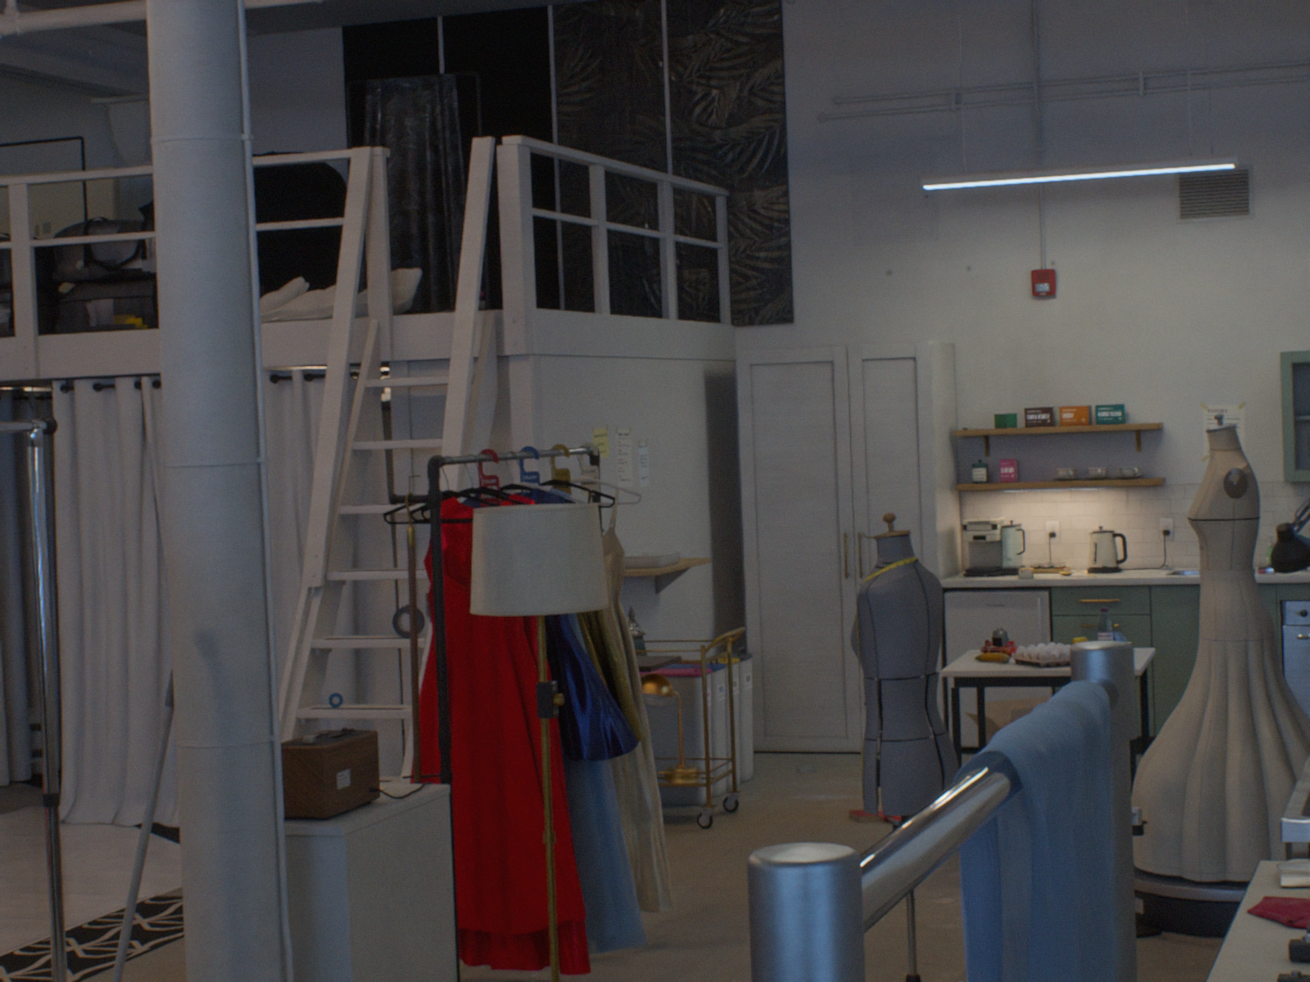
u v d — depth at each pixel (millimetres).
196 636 5488
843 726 12540
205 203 5461
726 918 8567
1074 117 12626
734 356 13264
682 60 13286
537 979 7744
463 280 10174
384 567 10757
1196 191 12434
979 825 1116
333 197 11631
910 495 12373
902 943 8056
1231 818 7972
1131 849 1566
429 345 10569
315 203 11582
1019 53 12707
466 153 13734
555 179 13553
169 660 11216
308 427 10858
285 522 10928
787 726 12641
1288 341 12314
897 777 6870
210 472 5473
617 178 13439
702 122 13263
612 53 13419
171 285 5483
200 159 5457
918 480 12356
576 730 7488
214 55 5467
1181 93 12440
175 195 5467
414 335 10590
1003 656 9830
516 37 13604
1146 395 12561
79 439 11208
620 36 13400
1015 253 12757
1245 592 8164
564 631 7512
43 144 14690
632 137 13400
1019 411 12784
